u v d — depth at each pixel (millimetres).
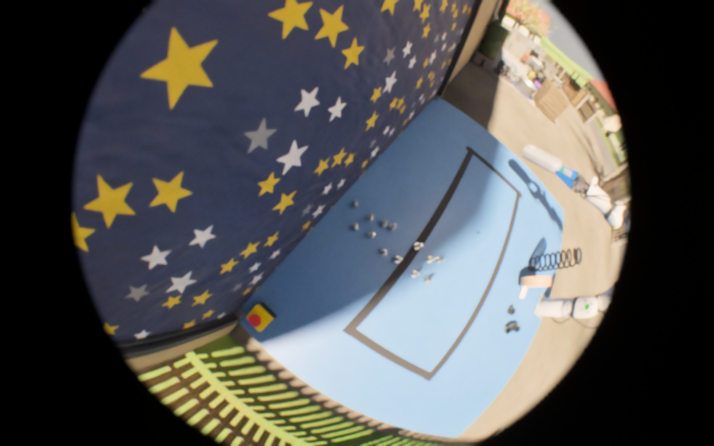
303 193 376
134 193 80
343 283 529
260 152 202
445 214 622
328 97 236
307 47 146
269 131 192
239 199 219
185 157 117
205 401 438
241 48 97
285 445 411
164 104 74
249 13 76
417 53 342
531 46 3306
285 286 517
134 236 90
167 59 54
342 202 632
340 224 602
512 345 390
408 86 451
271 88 153
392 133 646
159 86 62
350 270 545
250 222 273
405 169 690
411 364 413
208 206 175
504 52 4052
